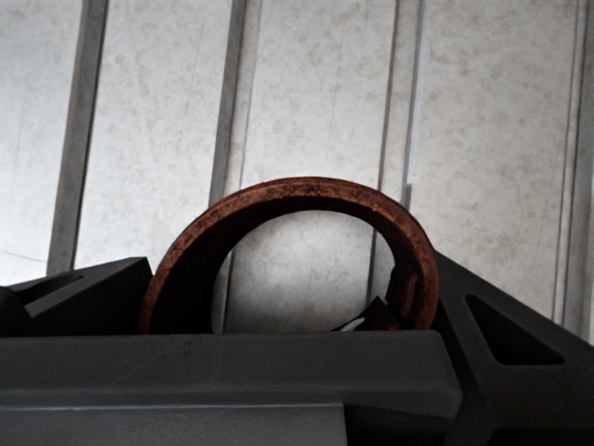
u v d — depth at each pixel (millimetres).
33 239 137
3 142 141
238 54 143
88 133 150
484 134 123
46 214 137
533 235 119
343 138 127
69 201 142
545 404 61
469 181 122
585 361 67
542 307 118
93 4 144
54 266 138
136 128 136
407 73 138
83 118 145
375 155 126
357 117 127
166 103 135
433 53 126
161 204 133
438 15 126
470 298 83
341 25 130
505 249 120
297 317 126
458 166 123
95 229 135
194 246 90
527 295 119
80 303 69
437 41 126
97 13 147
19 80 142
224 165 140
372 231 125
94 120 138
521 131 122
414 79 133
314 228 127
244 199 84
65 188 140
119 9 139
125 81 137
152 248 133
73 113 140
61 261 142
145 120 135
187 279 101
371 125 127
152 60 136
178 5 136
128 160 135
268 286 127
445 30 126
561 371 66
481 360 68
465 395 70
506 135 122
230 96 139
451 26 126
